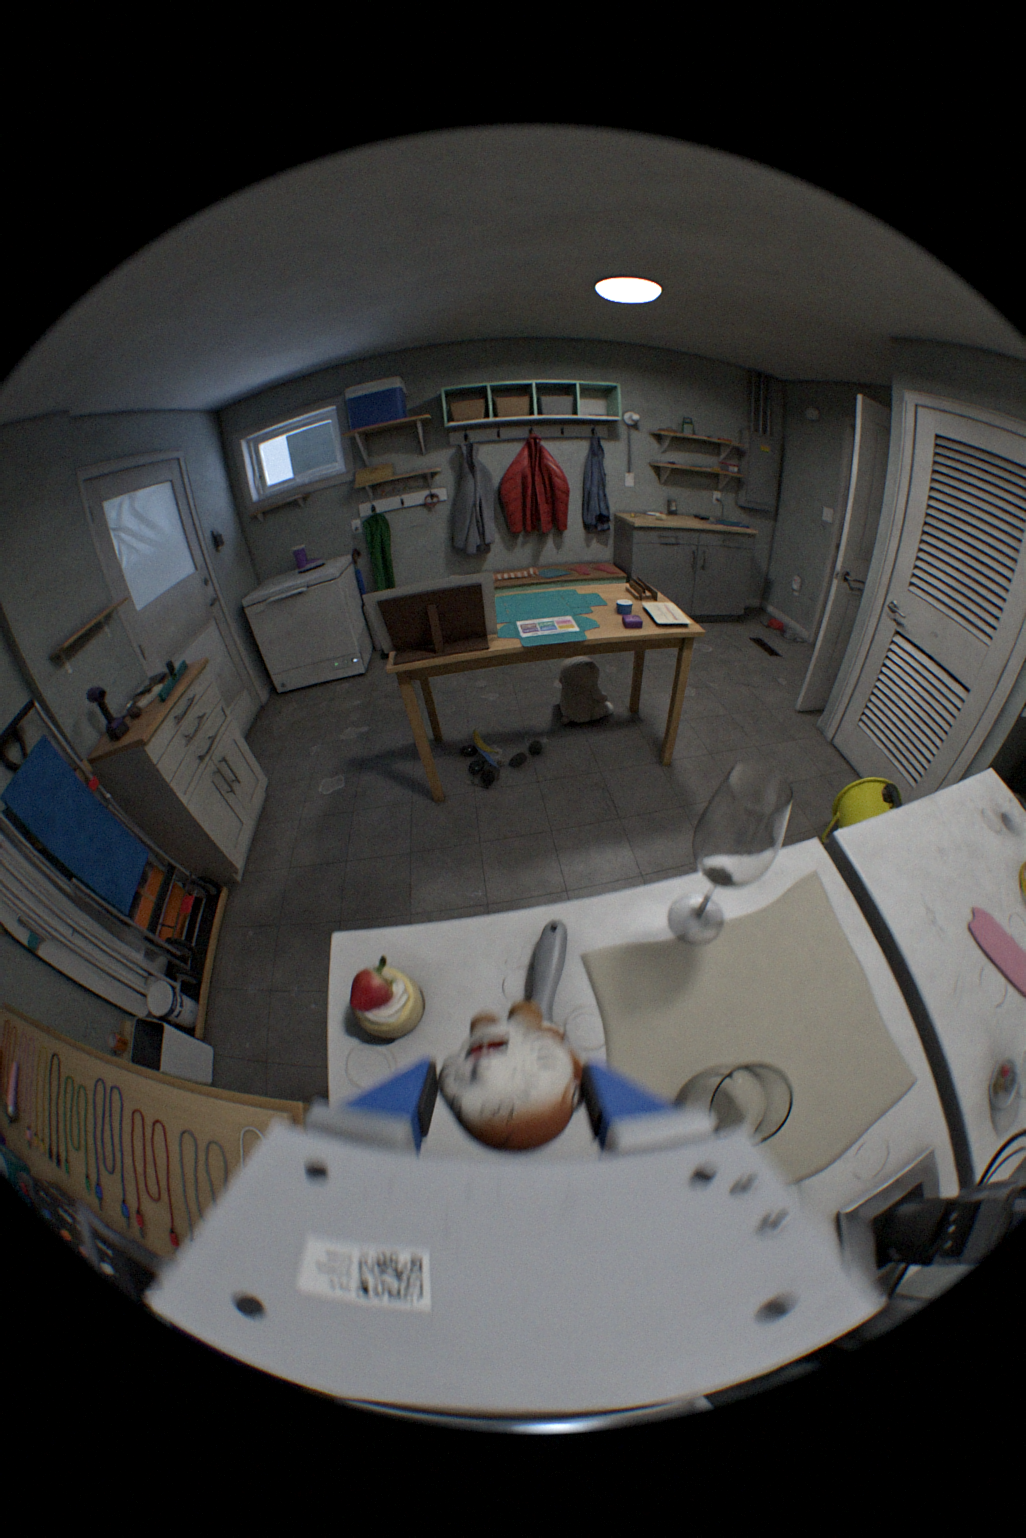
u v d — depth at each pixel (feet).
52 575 2.158
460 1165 0.233
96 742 3.412
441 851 5.728
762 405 6.784
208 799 4.688
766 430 7.478
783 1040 1.085
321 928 4.862
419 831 6.002
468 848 5.745
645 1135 0.277
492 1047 0.454
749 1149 0.223
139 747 3.365
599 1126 0.341
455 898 5.182
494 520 9.081
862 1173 0.600
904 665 4.649
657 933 1.469
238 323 1.879
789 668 8.905
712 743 7.019
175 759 4.001
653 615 5.016
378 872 5.504
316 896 5.221
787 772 6.395
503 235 1.486
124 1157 0.660
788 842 5.385
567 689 7.219
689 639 5.053
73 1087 0.810
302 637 8.409
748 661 9.119
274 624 7.990
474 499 8.172
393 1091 0.351
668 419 7.421
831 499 7.106
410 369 5.818
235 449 5.951
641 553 8.934
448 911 5.049
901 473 3.175
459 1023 1.264
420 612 4.236
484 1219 0.173
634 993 1.307
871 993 1.116
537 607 5.481
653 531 8.541
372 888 5.317
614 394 6.505
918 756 4.678
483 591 4.175
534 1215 0.180
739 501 9.046
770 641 9.956
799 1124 0.839
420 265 1.970
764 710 7.674
